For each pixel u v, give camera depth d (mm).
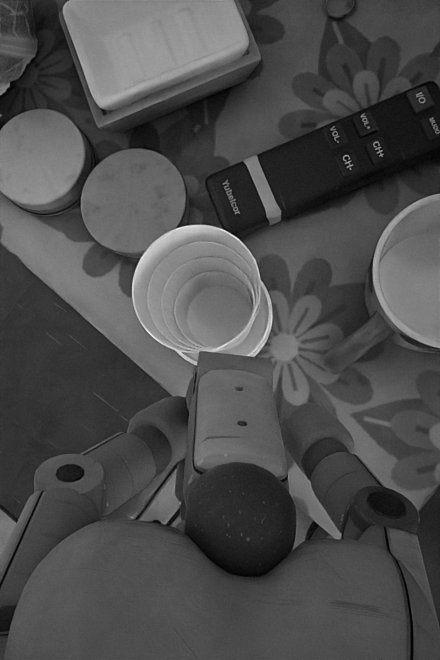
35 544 140
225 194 384
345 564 95
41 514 150
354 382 380
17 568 133
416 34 404
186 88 380
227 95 416
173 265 334
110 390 700
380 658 84
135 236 388
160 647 80
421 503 366
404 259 378
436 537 824
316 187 377
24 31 382
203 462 111
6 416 712
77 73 432
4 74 385
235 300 392
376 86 403
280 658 85
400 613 89
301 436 214
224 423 121
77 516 153
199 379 147
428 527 827
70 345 713
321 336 386
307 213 398
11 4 364
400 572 96
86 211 395
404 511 171
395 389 376
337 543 99
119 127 403
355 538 173
